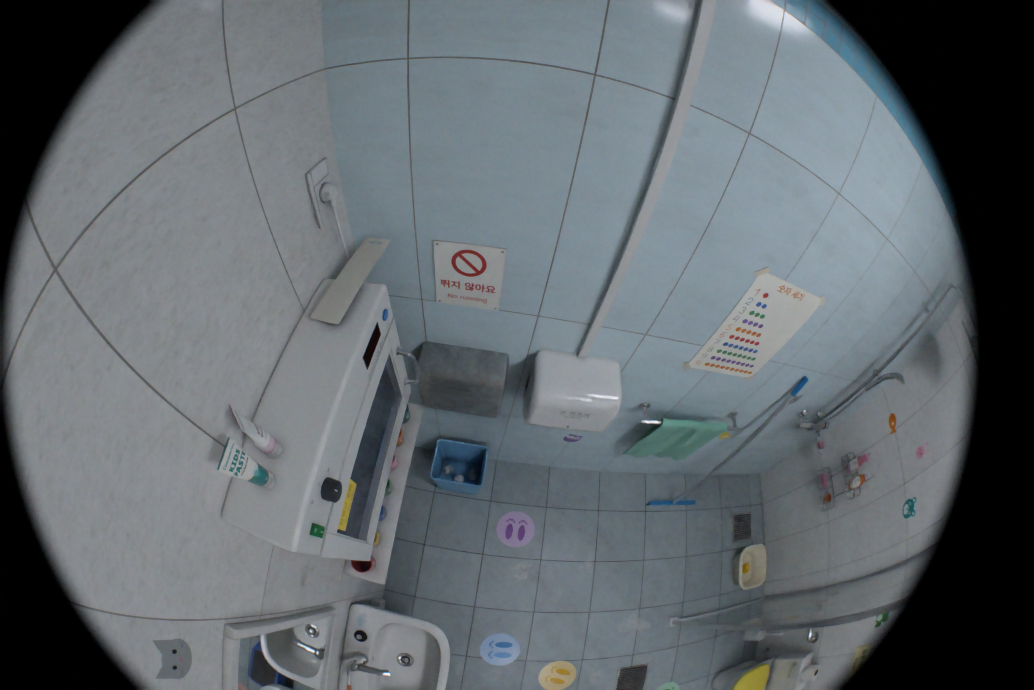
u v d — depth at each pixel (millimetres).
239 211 350
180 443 290
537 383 923
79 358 132
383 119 495
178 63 131
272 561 486
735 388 1015
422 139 529
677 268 677
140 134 139
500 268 761
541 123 481
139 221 186
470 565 1505
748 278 644
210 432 352
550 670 1153
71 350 121
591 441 1495
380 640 889
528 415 986
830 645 465
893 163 217
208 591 284
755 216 514
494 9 316
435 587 1419
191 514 293
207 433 346
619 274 705
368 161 570
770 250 564
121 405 193
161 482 246
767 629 630
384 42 367
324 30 332
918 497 385
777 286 633
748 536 1547
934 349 451
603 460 1693
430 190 620
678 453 1342
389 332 697
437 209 656
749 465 1677
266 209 408
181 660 154
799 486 1370
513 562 1527
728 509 1678
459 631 1283
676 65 334
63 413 107
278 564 506
